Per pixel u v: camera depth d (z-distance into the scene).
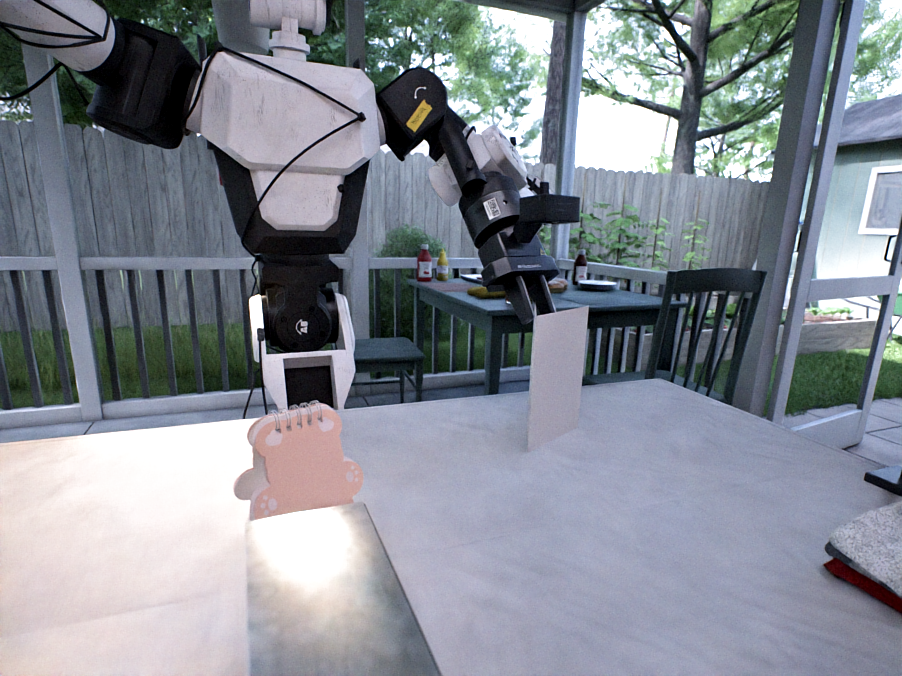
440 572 0.428
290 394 0.915
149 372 3.438
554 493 0.561
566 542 0.474
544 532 0.489
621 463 0.637
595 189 6.360
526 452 0.660
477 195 0.710
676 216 6.912
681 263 7.139
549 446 0.680
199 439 0.671
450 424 0.745
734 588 0.419
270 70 0.768
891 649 0.362
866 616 0.392
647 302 2.321
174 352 3.836
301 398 0.921
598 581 0.423
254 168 0.794
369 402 3.141
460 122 0.941
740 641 0.365
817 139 6.285
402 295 4.567
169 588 0.401
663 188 6.098
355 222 0.916
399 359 2.446
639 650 0.355
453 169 0.707
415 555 0.449
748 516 0.526
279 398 0.862
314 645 0.231
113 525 0.480
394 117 0.887
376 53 5.183
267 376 0.866
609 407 0.835
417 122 0.895
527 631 0.369
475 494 0.554
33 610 0.375
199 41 0.869
